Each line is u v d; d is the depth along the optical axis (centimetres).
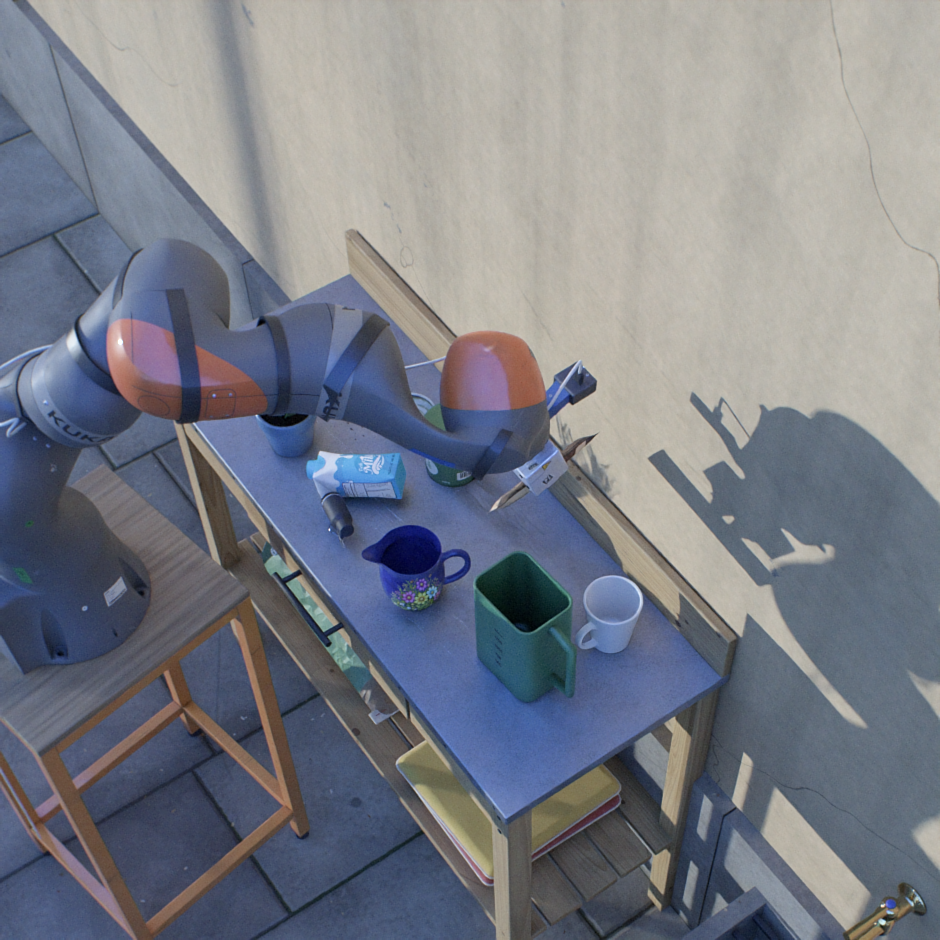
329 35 246.2
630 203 196.6
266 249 325.4
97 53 355.3
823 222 166.1
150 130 351.2
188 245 186.3
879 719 210.0
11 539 214.0
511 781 229.7
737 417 201.2
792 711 230.5
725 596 229.8
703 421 209.0
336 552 251.6
